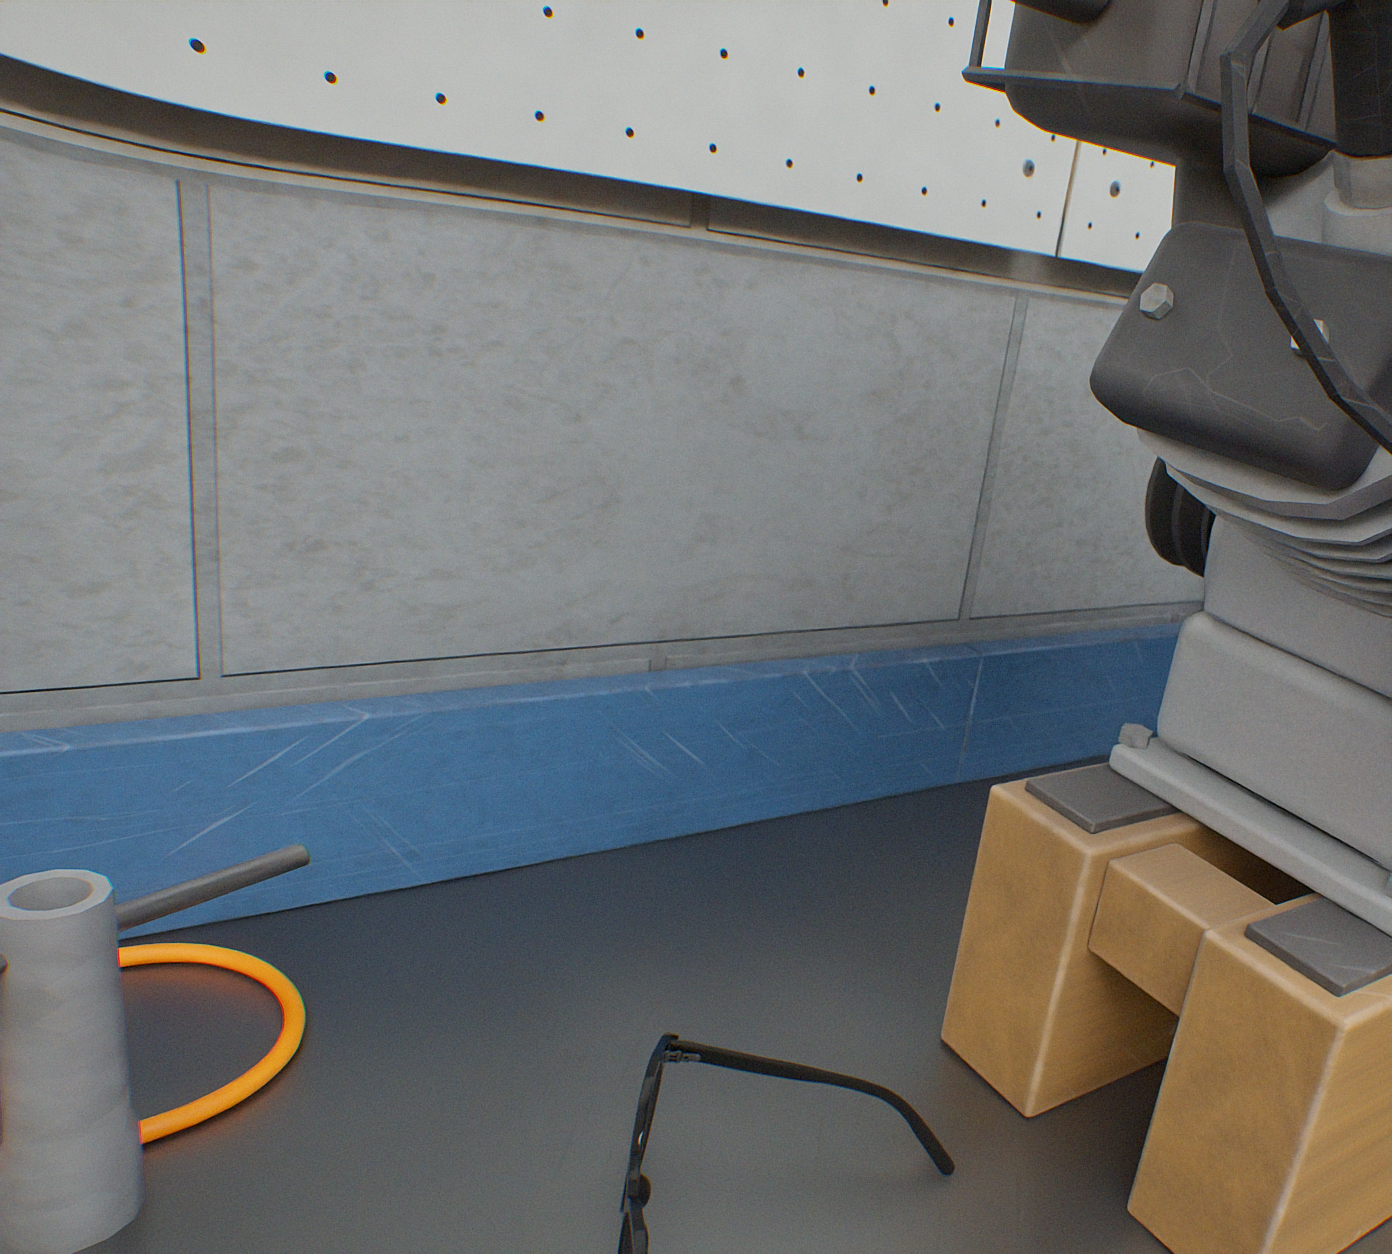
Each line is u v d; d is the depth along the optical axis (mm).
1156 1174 456
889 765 746
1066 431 765
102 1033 353
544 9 469
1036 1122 509
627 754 625
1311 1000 398
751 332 604
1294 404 330
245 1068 449
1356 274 331
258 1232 385
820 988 565
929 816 744
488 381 533
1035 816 485
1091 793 501
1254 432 338
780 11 529
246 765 506
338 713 529
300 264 468
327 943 527
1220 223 391
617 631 619
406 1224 401
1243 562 480
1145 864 474
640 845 652
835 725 706
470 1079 469
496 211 508
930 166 606
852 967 585
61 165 416
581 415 565
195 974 490
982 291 683
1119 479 812
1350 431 327
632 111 506
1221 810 484
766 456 635
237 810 511
